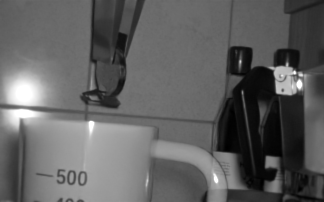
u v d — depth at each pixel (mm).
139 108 880
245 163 475
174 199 889
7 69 840
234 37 914
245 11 919
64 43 858
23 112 844
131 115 880
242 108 466
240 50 795
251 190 743
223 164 781
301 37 866
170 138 890
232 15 916
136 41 881
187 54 898
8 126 839
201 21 904
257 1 924
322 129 471
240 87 467
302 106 478
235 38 915
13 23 843
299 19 877
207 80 904
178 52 895
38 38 850
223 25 911
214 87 906
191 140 897
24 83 845
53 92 853
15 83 842
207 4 906
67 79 858
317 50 815
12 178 839
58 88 855
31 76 847
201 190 899
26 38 847
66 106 857
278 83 479
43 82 851
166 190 887
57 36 856
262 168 471
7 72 840
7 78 840
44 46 852
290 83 484
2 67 839
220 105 908
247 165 473
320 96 470
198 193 898
